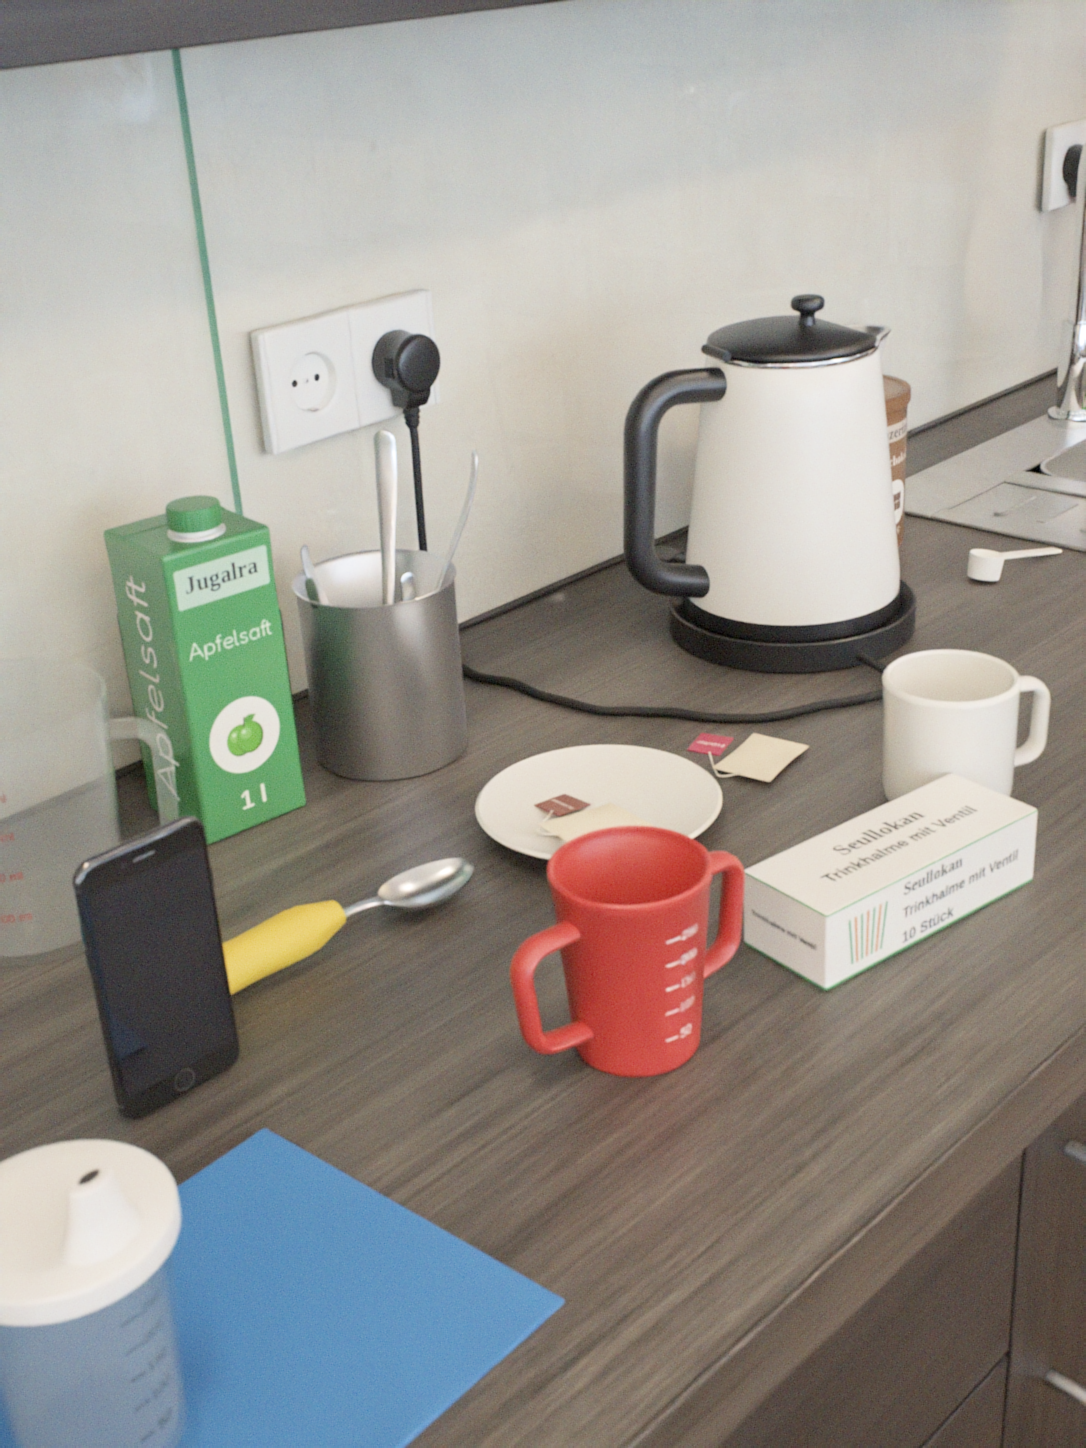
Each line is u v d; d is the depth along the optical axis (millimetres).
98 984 780
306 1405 655
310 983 916
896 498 1423
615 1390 657
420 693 1101
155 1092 819
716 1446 722
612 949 791
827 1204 742
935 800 962
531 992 788
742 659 1240
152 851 781
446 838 1048
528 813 1049
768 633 1236
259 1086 838
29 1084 850
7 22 711
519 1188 762
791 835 1028
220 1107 825
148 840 778
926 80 1614
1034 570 1388
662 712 1180
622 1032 814
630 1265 716
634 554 1220
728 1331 680
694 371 1192
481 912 970
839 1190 749
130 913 781
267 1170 778
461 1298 701
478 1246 731
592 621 1344
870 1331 802
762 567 1221
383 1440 638
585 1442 635
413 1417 647
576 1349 676
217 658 1020
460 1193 761
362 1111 817
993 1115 790
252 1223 748
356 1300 703
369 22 840
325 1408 654
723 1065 832
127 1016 795
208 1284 716
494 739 1167
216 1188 769
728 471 1215
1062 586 1354
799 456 1190
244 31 792
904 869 898
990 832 927
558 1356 673
